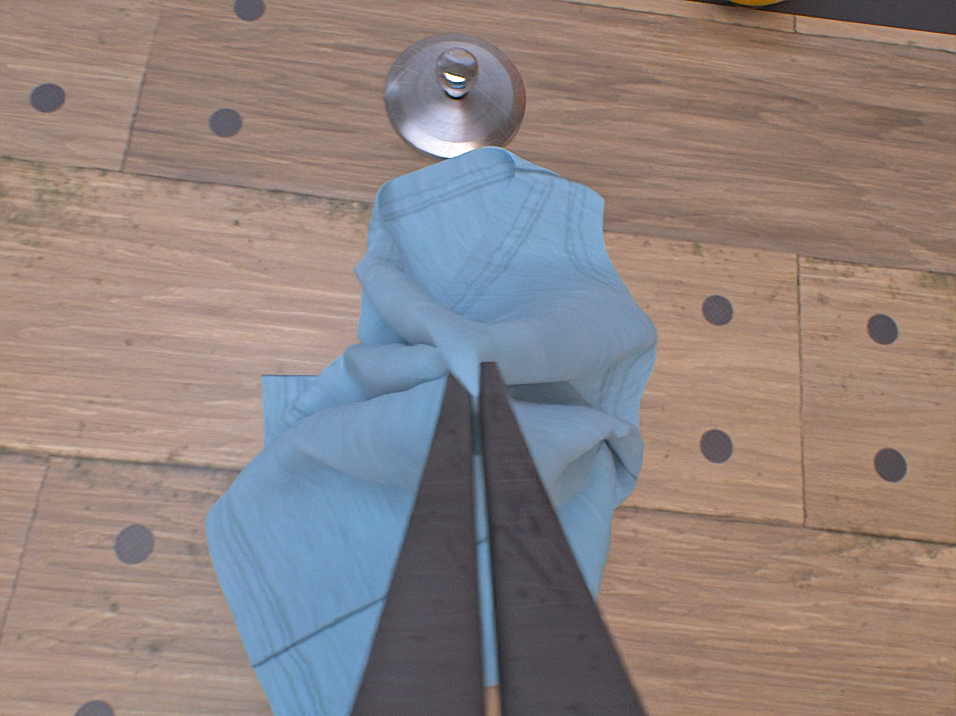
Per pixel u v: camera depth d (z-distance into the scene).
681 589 0.261
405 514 0.241
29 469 0.252
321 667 0.241
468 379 0.120
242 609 0.245
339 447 0.190
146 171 0.284
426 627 0.082
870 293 0.299
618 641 0.254
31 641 0.238
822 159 0.313
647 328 0.254
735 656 0.257
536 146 0.302
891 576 0.269
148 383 0.263
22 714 0.233
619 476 0.253
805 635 0.261
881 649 0.262
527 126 0.304
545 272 0.277
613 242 0.294
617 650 0.081
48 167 0.281
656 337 0.269
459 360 0.124
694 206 0.302
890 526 0.274
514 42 0.314
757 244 0.300
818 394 0.285
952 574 0.271
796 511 0.272
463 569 0.090
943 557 0.273
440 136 0.291
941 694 0.260
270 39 0.304
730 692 0.254
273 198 0.286
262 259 0.279
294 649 0.243
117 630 0.241
